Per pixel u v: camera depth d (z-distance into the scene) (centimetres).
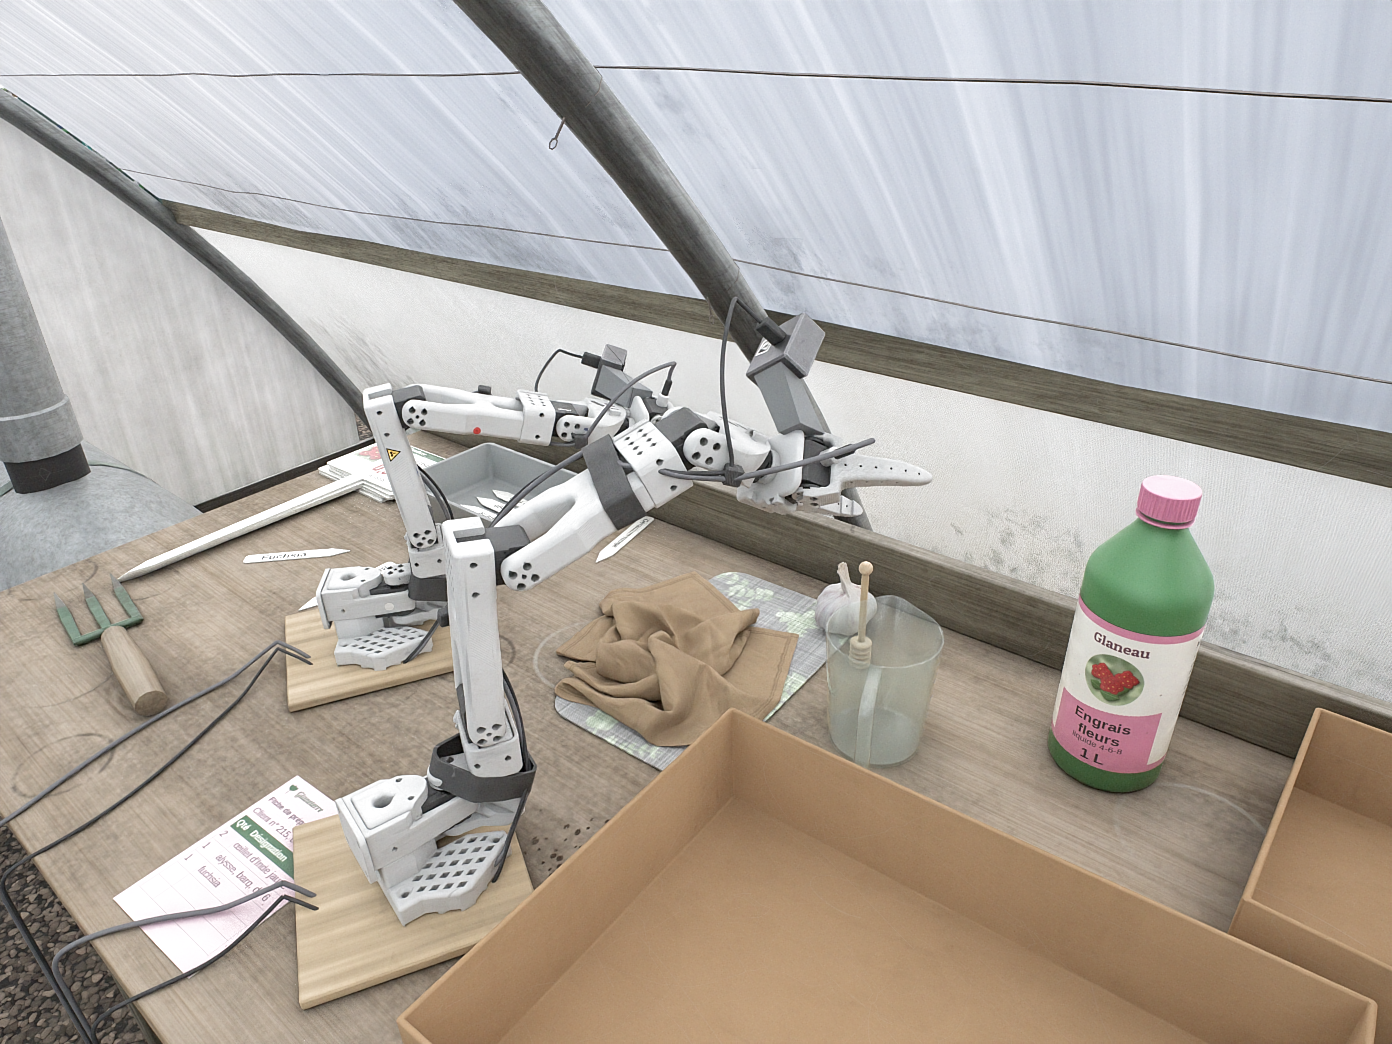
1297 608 125.9
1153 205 73.9
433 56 104.9
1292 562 116.8
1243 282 77.3
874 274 106.4
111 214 237.3
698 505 105.0
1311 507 105.7
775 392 60.0
